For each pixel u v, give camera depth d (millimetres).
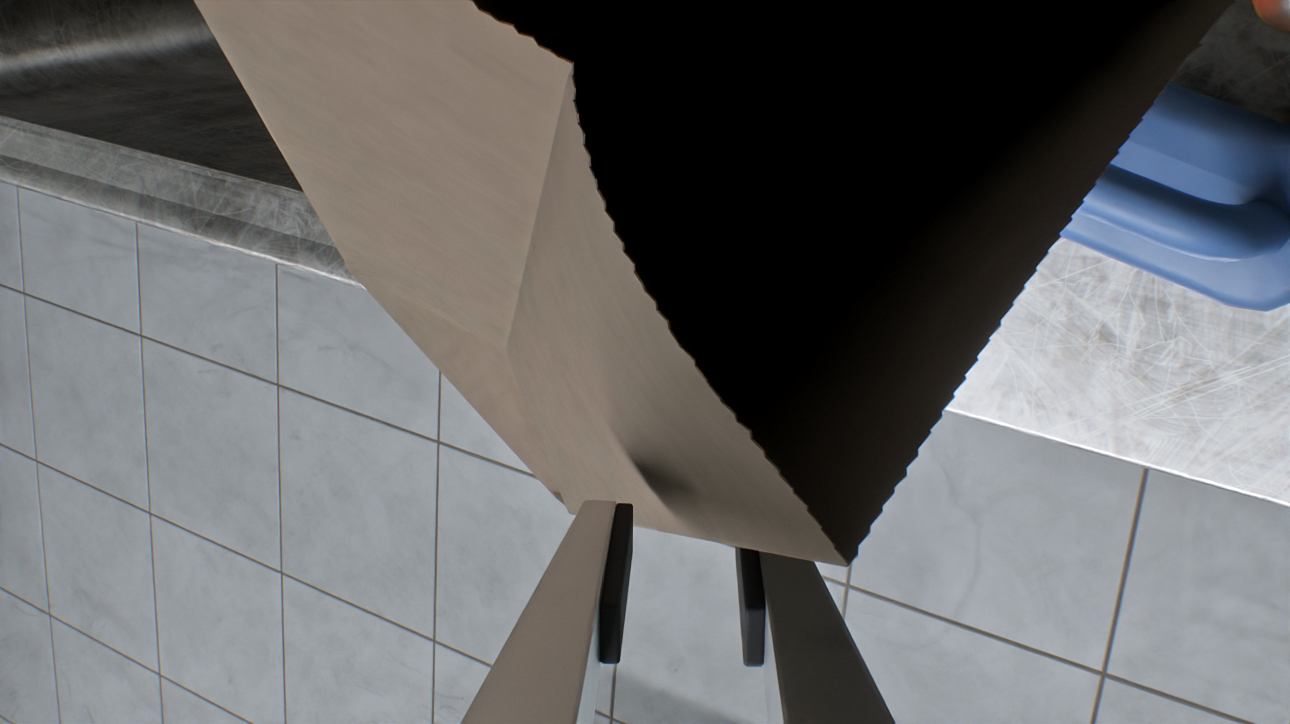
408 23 117
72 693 2667
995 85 347
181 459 2308
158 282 2231
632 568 1860
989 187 156
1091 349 530
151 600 2450
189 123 855
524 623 137
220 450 2248
